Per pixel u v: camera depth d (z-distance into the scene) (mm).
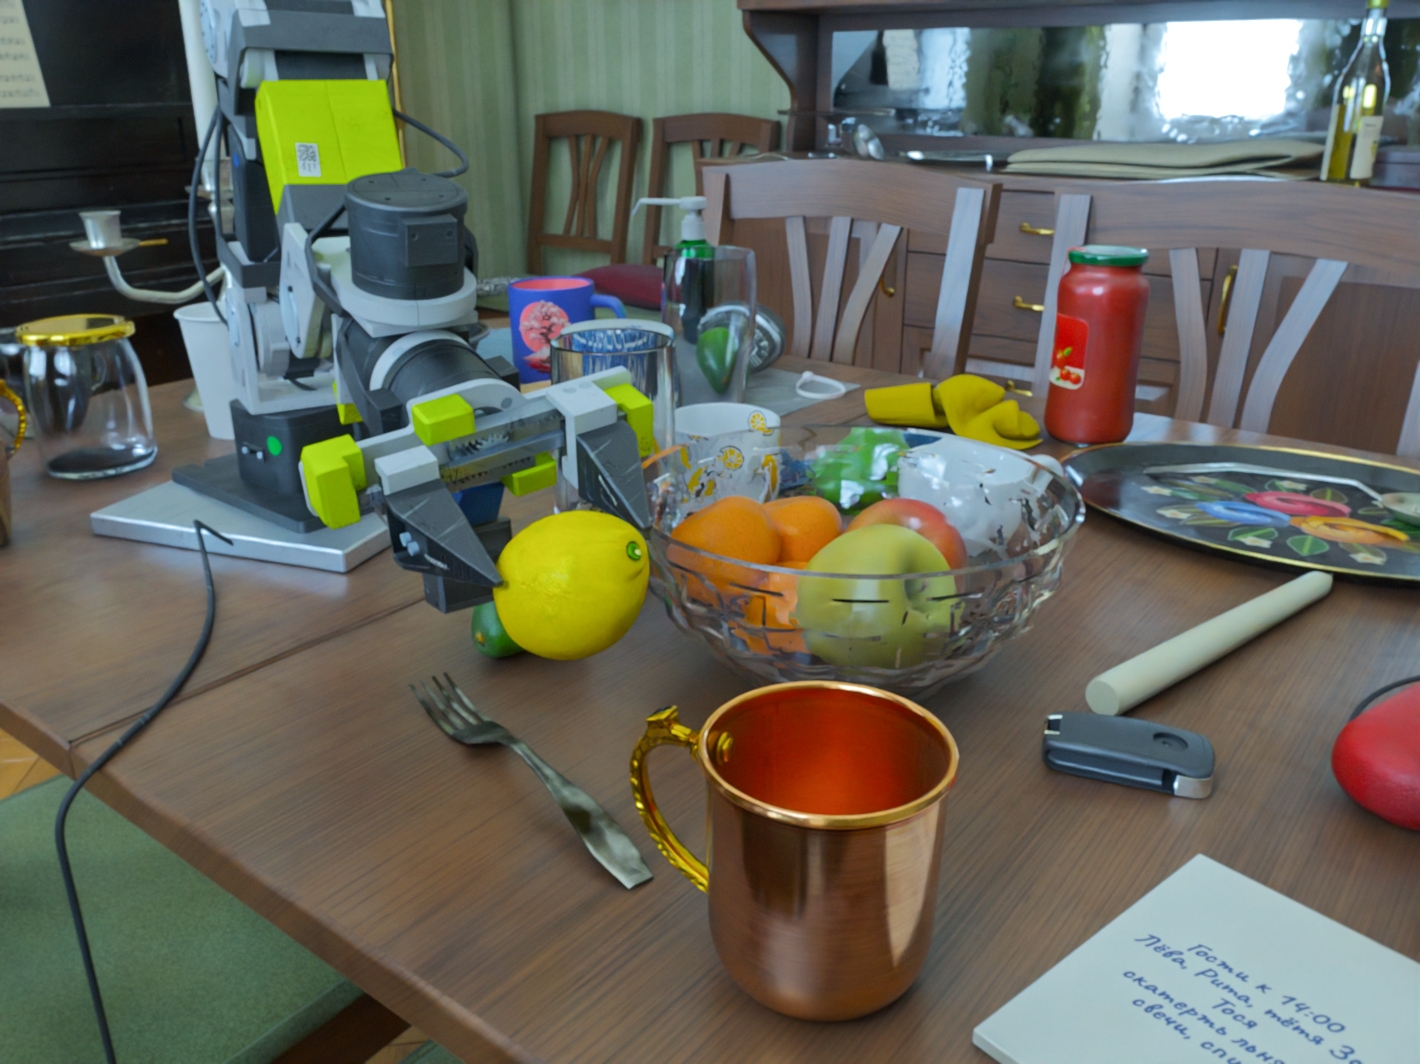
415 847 498
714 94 3201
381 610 719
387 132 656
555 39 3491
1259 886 464
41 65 2239
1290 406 2092
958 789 538
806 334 1520
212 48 689
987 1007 412
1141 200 1239
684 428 838
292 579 763
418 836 506
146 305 2253
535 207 3602
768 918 384
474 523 580
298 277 613
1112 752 537
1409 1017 400
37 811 982
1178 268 1240
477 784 543
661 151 3293
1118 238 1263
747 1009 412
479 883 476
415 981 426
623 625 487
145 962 824
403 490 499
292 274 629
